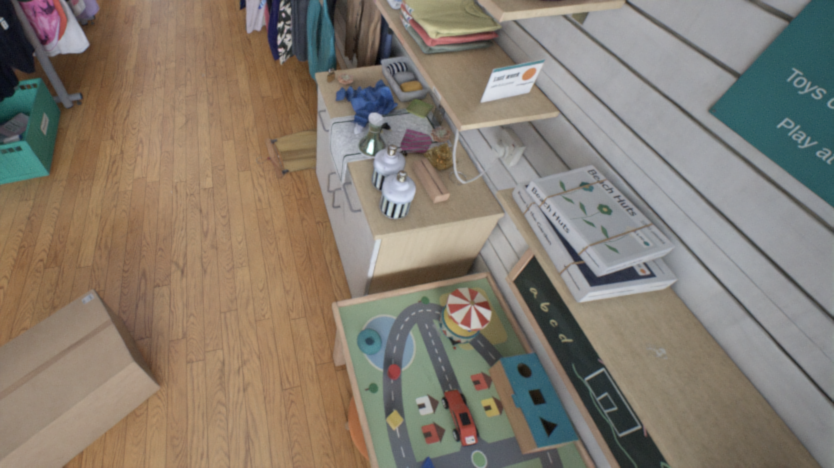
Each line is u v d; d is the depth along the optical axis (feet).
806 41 1.902
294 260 6.878
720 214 2.406
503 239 4.594
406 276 5.192
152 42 11.382
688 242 2.595
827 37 1.833
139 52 11.047
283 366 5.768
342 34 10.027
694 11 2.365
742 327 2.365
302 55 8.835
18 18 7.822
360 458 5.062
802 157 1.977
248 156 8.478
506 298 4.710
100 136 8.867
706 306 2.545
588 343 3.517
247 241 7.122
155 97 9.764
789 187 2.062
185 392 5.547
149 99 9.713
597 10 2.762
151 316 6.240
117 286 6.563
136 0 13.030
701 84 2.386
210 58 10.864
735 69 2.211
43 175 8.091
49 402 4.451
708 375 2.376
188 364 5.784
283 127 9.071
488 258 4.964
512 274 4.438
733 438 2.171
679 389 2.327
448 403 3.956
